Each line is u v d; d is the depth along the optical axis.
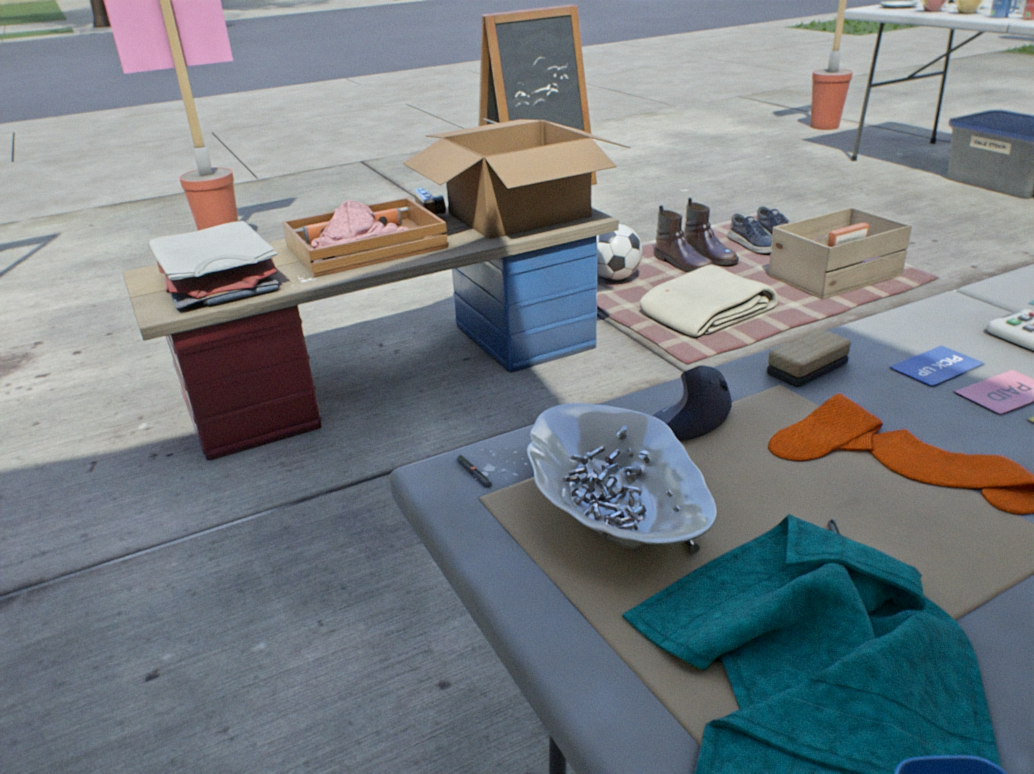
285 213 4.194
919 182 4.086
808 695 0.598
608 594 0.719
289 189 4.570
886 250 2.988
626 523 0.784
